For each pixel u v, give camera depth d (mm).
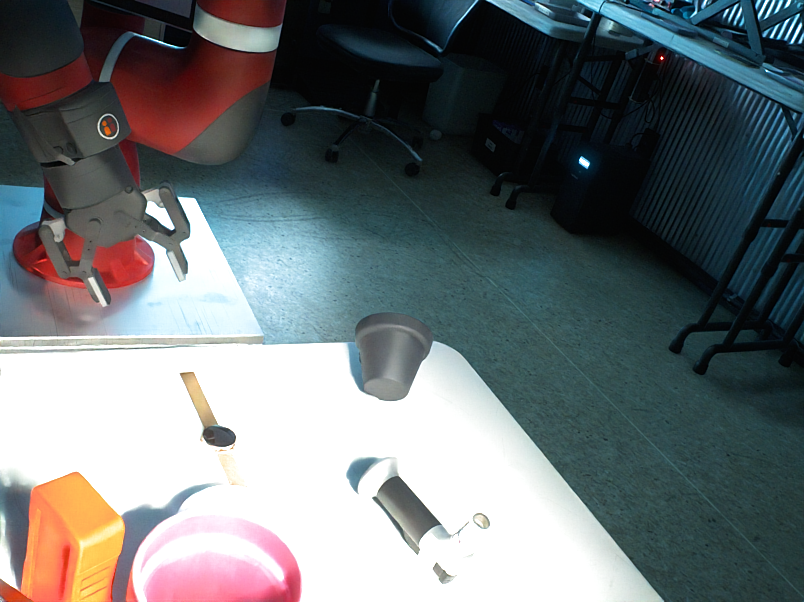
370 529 941
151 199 857
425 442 1103
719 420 2652
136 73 1055
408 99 3517
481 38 4830
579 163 3625
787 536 2227
